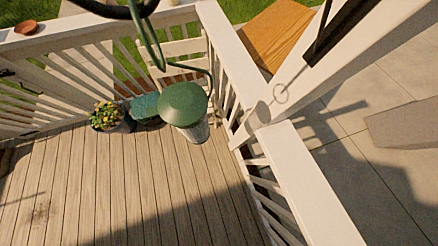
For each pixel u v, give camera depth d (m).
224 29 0.642
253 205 1.114
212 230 1.051
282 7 0.936
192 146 1.322
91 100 1.209
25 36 0.640
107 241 1.032
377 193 1.136
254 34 0.824
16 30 0.637
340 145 1.305
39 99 1.005
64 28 0.661
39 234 1.056
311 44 0.190
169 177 1.211
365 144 1.305
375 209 1.091
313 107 1.479
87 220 1.089
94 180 1.209
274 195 1.142
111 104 1.238
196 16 0.837
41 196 1.164
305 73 0.218
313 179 0.372
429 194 1.128
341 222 0.332
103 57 1.841
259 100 0.400
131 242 1.028
